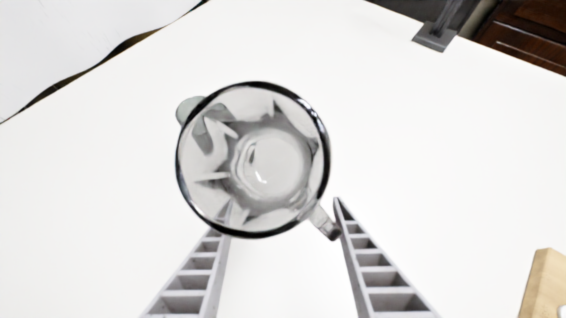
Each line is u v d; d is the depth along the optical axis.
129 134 0.342
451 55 0.424
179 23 0.470
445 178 0.308
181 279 0.101
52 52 0.364
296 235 0.274
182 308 0.096
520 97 0.375
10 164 0.319
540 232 0.275
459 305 0.241
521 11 0.762
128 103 0.370
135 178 0.309
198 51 0.429
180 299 0.093
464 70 0.405
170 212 0.287
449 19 0.401
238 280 0.252
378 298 0.090
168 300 0.093
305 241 0.271
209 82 0.392
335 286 0.249
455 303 0.241
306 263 0.260
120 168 0.316
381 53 0.426
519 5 0.758
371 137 0.339
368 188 0.302
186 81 0.393
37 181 0.307
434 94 0.379
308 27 0.463
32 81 0.367
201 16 0.481
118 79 0.396
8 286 0.249
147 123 0.352
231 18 0.478
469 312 0.238
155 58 0.420
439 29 0.423
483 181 0.306
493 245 0.268
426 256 0.263
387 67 0.409
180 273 0.099
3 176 0.310
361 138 0.338
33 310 0.239
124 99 0.374
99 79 0.396
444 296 0.244
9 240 0.272
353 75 0.399
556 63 0.794
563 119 0.354
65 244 0.269
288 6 0.498
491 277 0.253
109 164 0.319
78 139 0.338
